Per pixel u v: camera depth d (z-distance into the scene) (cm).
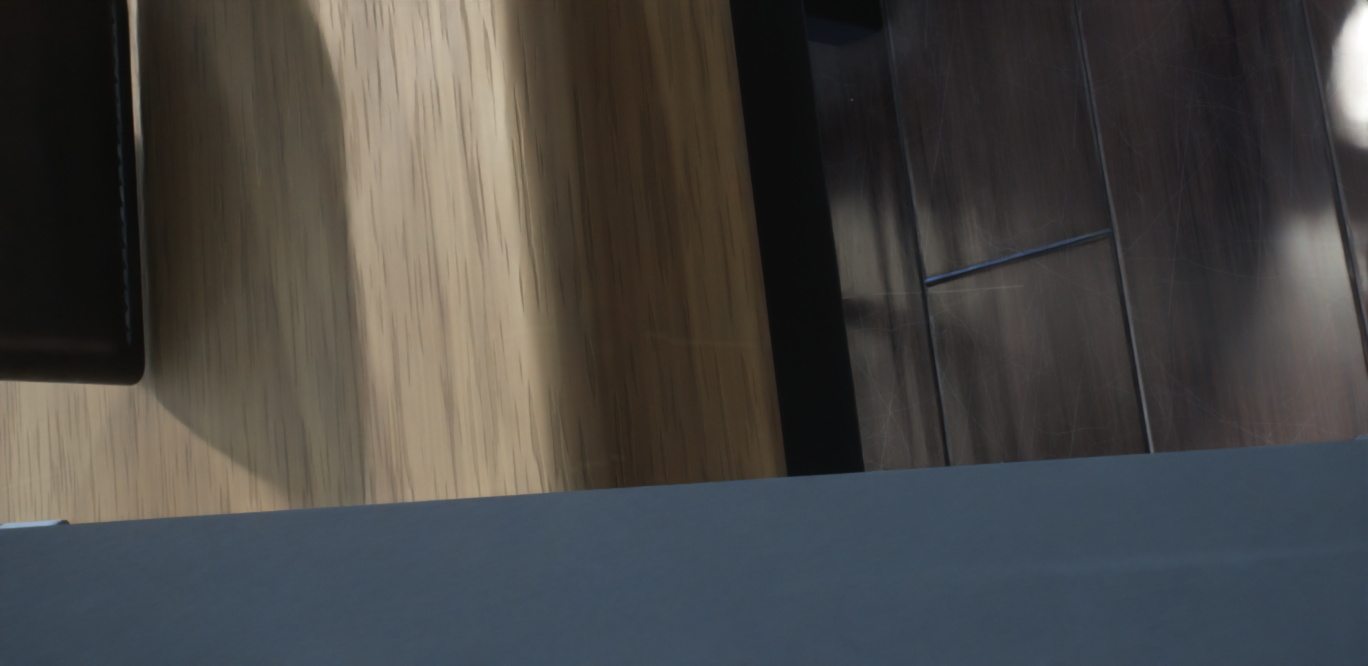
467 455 19.8
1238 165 106.6
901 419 120.1
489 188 20.0
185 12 24.1
